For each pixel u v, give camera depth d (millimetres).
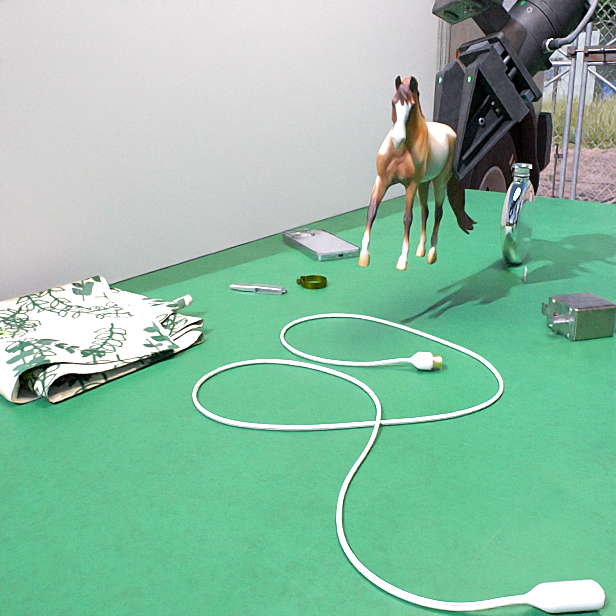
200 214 936
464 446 458
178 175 890
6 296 709
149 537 367
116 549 358
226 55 933
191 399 526
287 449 455
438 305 743
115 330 618
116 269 826
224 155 959
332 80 1160
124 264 836
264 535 369
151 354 587
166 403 520
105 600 323
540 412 504
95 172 780
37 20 693
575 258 937
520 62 638
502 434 473
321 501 398
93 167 776
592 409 509
